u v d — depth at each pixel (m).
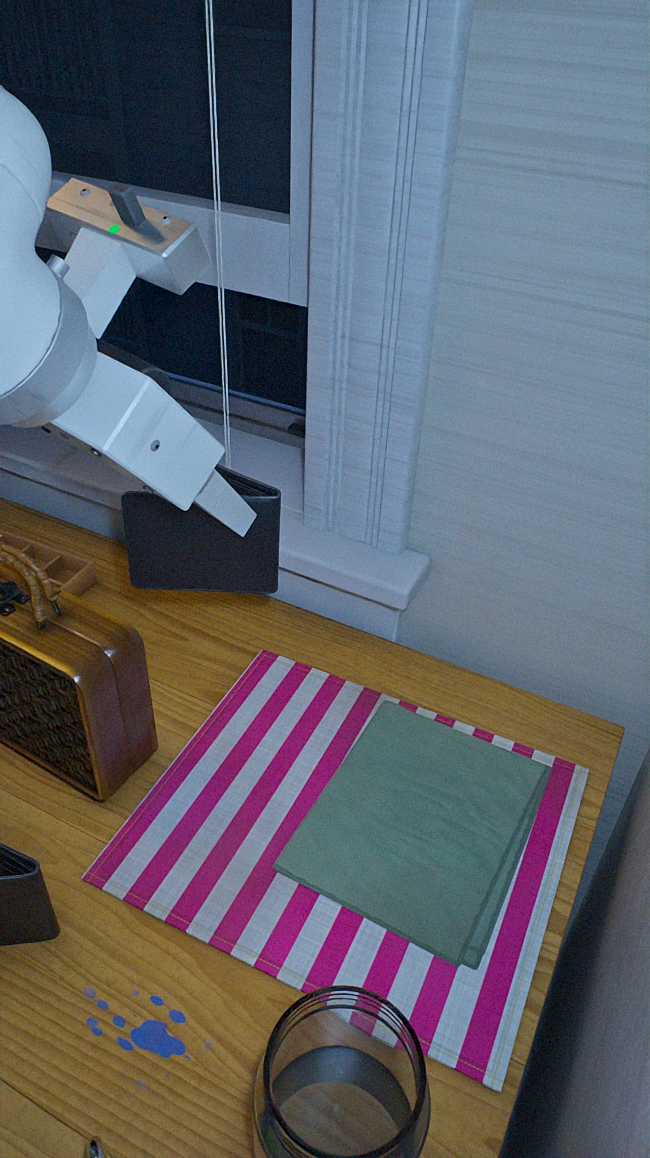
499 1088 0.549
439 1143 0.526
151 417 0.392
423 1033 0.575
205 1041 0.569
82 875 0.664
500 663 0.881
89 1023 0.575
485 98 0.591
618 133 0.565
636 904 0.533
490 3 0.558
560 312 0.650
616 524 0.728
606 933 0.644
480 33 0.571
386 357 0.724
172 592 0.948
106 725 0.662
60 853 0.679
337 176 0.652
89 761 0.687
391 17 0.575
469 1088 0.552
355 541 0.856
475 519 0.795
